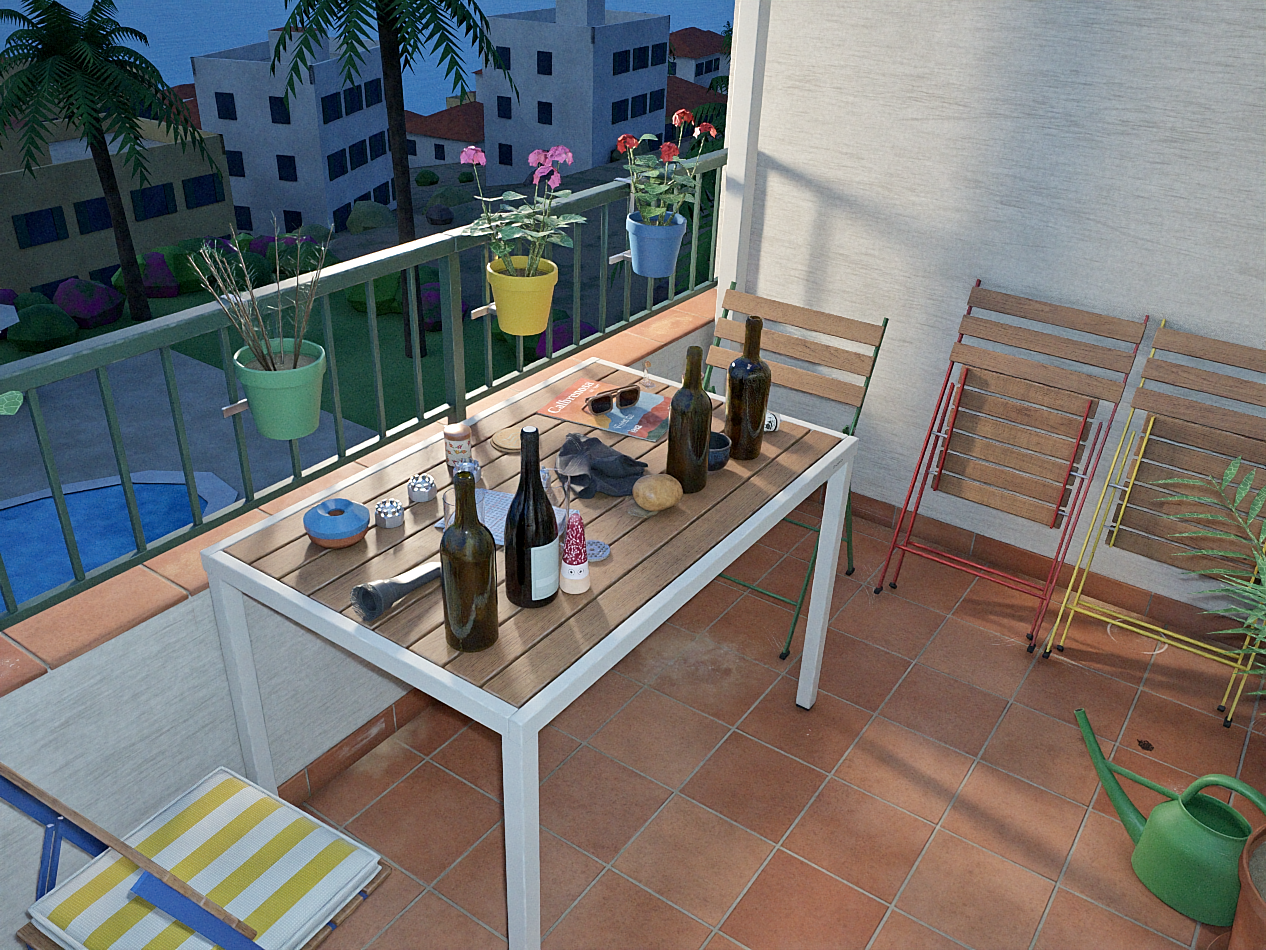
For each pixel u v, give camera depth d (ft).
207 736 6.450
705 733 8.098
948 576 10.118
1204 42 7.712
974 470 9.389
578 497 6.446
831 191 9.818
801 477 6.737
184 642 6.079
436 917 6.568
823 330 8.707
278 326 6.199
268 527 5.985
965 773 7.825
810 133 9.716
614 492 6.409
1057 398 8.863
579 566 5.446
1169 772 7.910
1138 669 8.979
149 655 5.903
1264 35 7.492
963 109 8.861
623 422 7.307
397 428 7.350
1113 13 7.970
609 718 8.216
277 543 5.844
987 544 10.289
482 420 7.285
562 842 7.121
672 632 9.193
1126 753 8.072
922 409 10.148
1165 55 7.882
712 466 6.634
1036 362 8.992
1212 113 7.854
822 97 9.519
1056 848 7.229
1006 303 9.124
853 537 10.676
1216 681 8.874
